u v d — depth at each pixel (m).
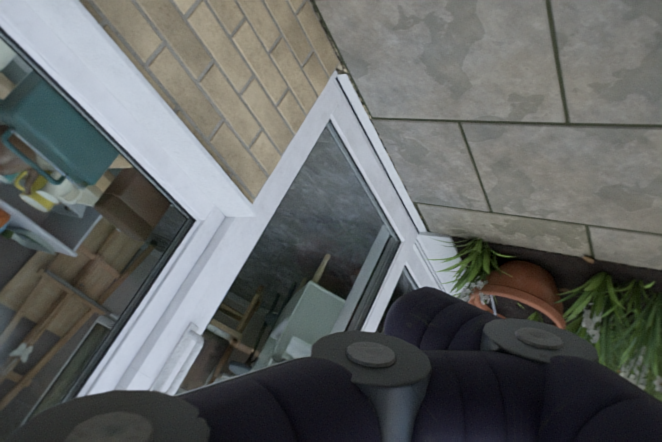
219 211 1.488
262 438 0.070
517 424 0.088
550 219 1.915
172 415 0.069
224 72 1.364
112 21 1.121
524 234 2.049
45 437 0.064
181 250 1.418
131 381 1.300
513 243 2.130
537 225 1.969
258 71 1.449
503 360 0.095
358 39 1.614
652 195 1.615
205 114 1.329
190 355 1.375
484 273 2.183
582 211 1.801
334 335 0.097
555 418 0.087
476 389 0.089
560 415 0.087
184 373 1.359
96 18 1.094
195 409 0.071
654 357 2.137
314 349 0.091
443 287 2.706
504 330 0.107
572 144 1.584
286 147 1.577
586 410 0.085
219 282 1.496
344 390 0.080
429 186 2.064
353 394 0.081
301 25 1.566
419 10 1.438
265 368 0.085
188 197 1.400
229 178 1.371
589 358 0.099
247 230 1.556
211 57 1.327
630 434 0.079
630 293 2.009
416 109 1.748
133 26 1.157
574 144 1.581
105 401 0.071
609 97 1.405
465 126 1.714
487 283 2.144
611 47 1.295
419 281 2.593
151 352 1.332
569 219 1.863
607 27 1.260
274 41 1.484
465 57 1.495
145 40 1.182
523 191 1.848
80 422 0.066
